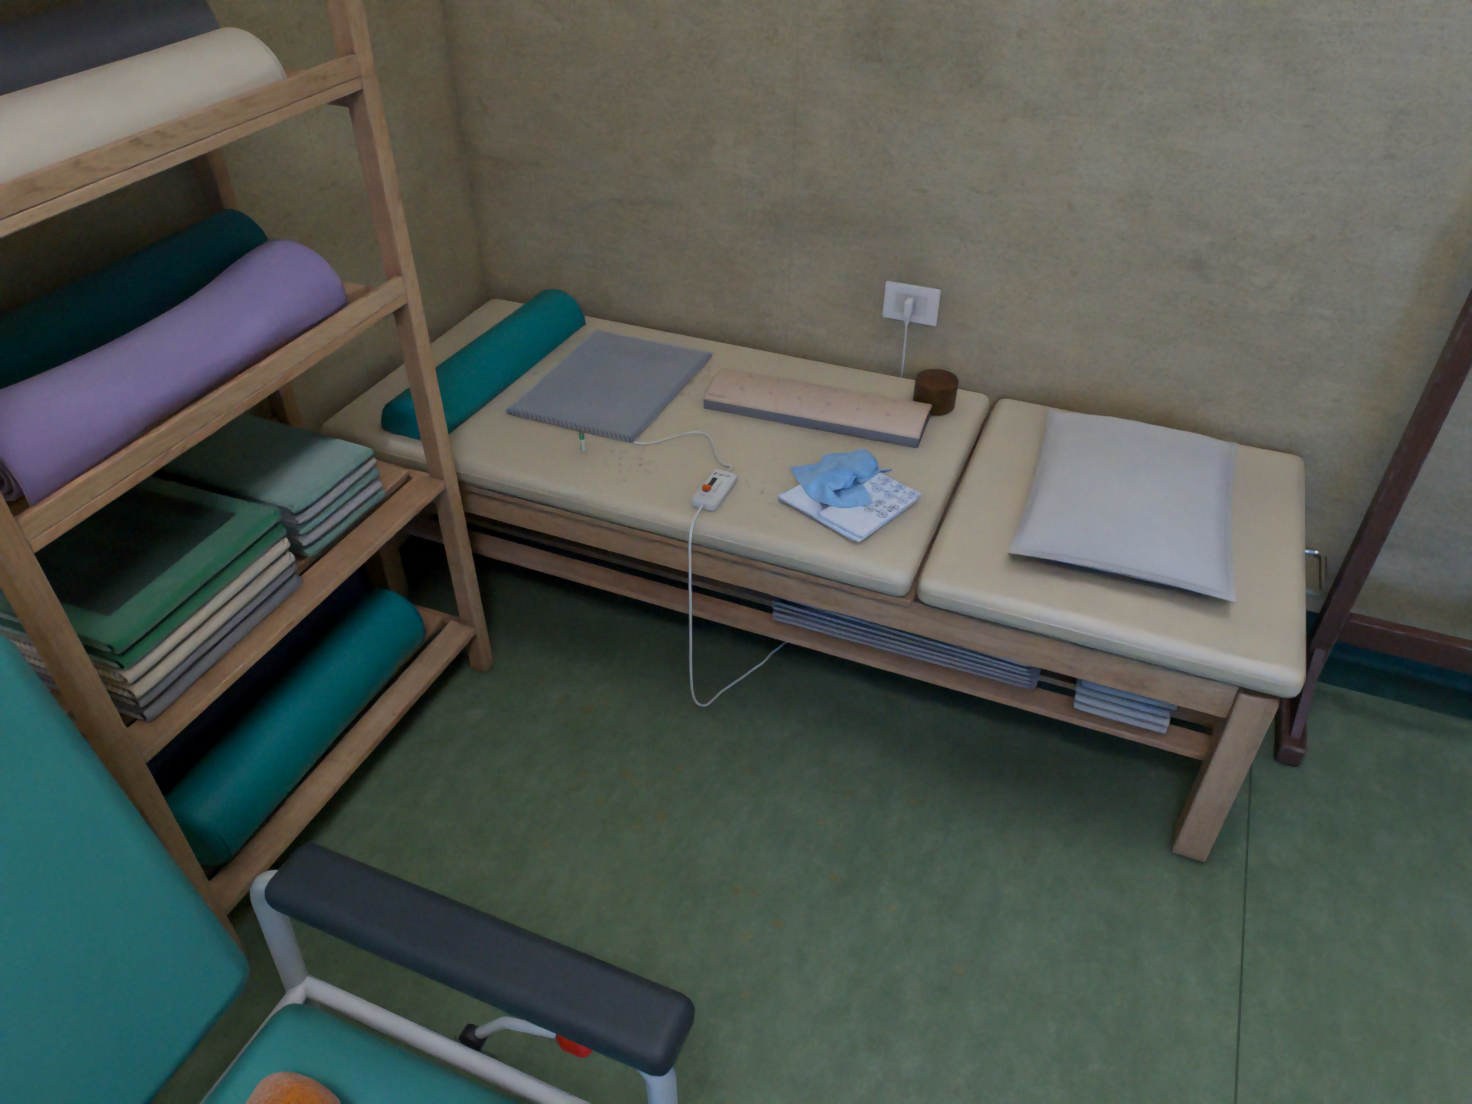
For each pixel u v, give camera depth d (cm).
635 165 233.0
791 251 230.2
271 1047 120.3
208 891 166.5
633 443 212.8
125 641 143.9
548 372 233.6
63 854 101.9
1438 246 181.4
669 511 195.1
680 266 243.5
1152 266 202.1
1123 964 178.0
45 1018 101.5
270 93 140.1
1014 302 217.0
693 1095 161.6
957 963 178.3
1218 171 188.1
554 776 209.9
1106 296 208.8
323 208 211.1
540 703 225.3
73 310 148.4
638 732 218.8
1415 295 187.2
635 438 213.5
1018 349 222.6
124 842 107.5
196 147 131.6
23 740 97.7
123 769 144.7
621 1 212.8
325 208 211.6
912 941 181.5
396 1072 118.0
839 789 207.0
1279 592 176.1
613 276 252.4
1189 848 192.4
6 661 96.0
